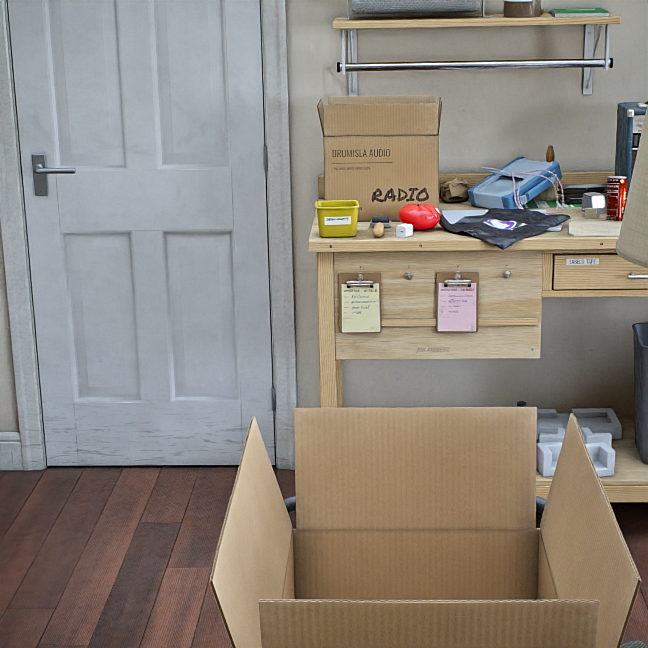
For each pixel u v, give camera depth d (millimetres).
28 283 4210
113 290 4212
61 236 4167
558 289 3542
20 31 3991
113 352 4271
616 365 4207
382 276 3555
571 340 4190
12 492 4205
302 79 3996
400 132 3642
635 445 3942
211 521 3966
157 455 4361
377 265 3547
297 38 3962
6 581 3622
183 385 4294
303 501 1773
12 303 4215
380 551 1782
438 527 1769
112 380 4298
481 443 1750
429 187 3681
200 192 4107
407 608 1249
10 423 4350
